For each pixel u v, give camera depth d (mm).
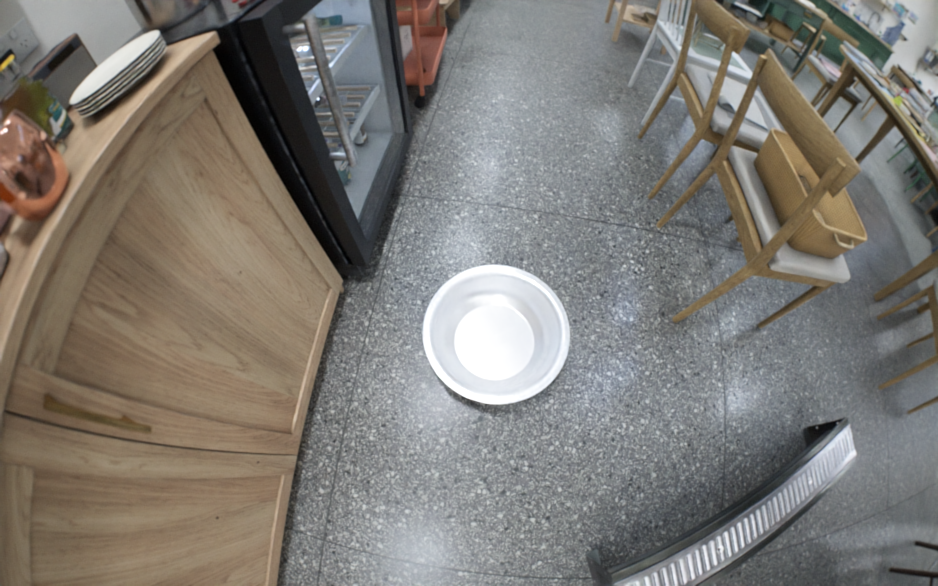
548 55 1815
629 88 1690
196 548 420
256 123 557
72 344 242
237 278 575
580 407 977
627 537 799
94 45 368
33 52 229
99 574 202
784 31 2072
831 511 725
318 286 924
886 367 954
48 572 126
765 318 1089
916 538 508
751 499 646
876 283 1164
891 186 1599
